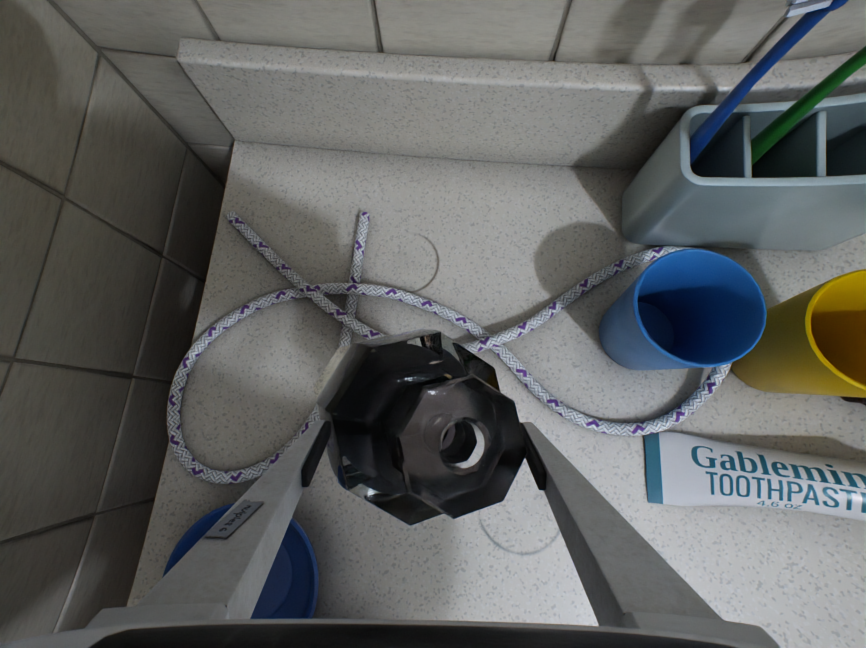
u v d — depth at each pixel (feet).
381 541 1.087
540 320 1.136
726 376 1.119
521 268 1.205
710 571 1.037
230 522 0.353
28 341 1.034
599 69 0.977
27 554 1.116
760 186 0.891
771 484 0.998
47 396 1.093
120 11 1.044
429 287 1.209
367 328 1.153
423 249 1.233
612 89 0.974
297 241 1.259
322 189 1.287
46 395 1.090
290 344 1.200
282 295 1.200
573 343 1.156
